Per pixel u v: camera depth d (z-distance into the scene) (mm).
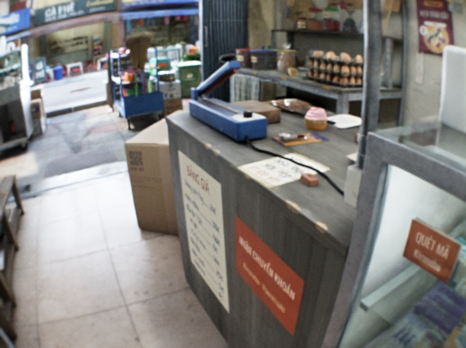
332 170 608
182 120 963
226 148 726
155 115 4257
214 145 746
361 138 341
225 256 811
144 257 1547
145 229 1773
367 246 364
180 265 1499
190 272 1205
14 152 3174
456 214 568
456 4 1088
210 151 735
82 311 1171
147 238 1699
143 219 1734
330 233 419
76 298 1238
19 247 1537
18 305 1121
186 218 1063
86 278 1371
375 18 278
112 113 4562
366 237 356
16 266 1377
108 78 4492
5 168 2707
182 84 5199
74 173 2525
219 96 2667
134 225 1815
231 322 903
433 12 1257
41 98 3869
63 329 1056
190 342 1075
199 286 1134
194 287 1211
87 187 2276
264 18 2512
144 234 1733
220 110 835
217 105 887
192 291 1337
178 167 1017
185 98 5291
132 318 1170
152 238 1700
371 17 279
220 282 898
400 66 1614
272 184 556
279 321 616
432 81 1439
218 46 2483
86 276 1384
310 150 709
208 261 953
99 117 4387
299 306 533
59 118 4614
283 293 576
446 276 261
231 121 755
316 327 495
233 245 745
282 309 593
